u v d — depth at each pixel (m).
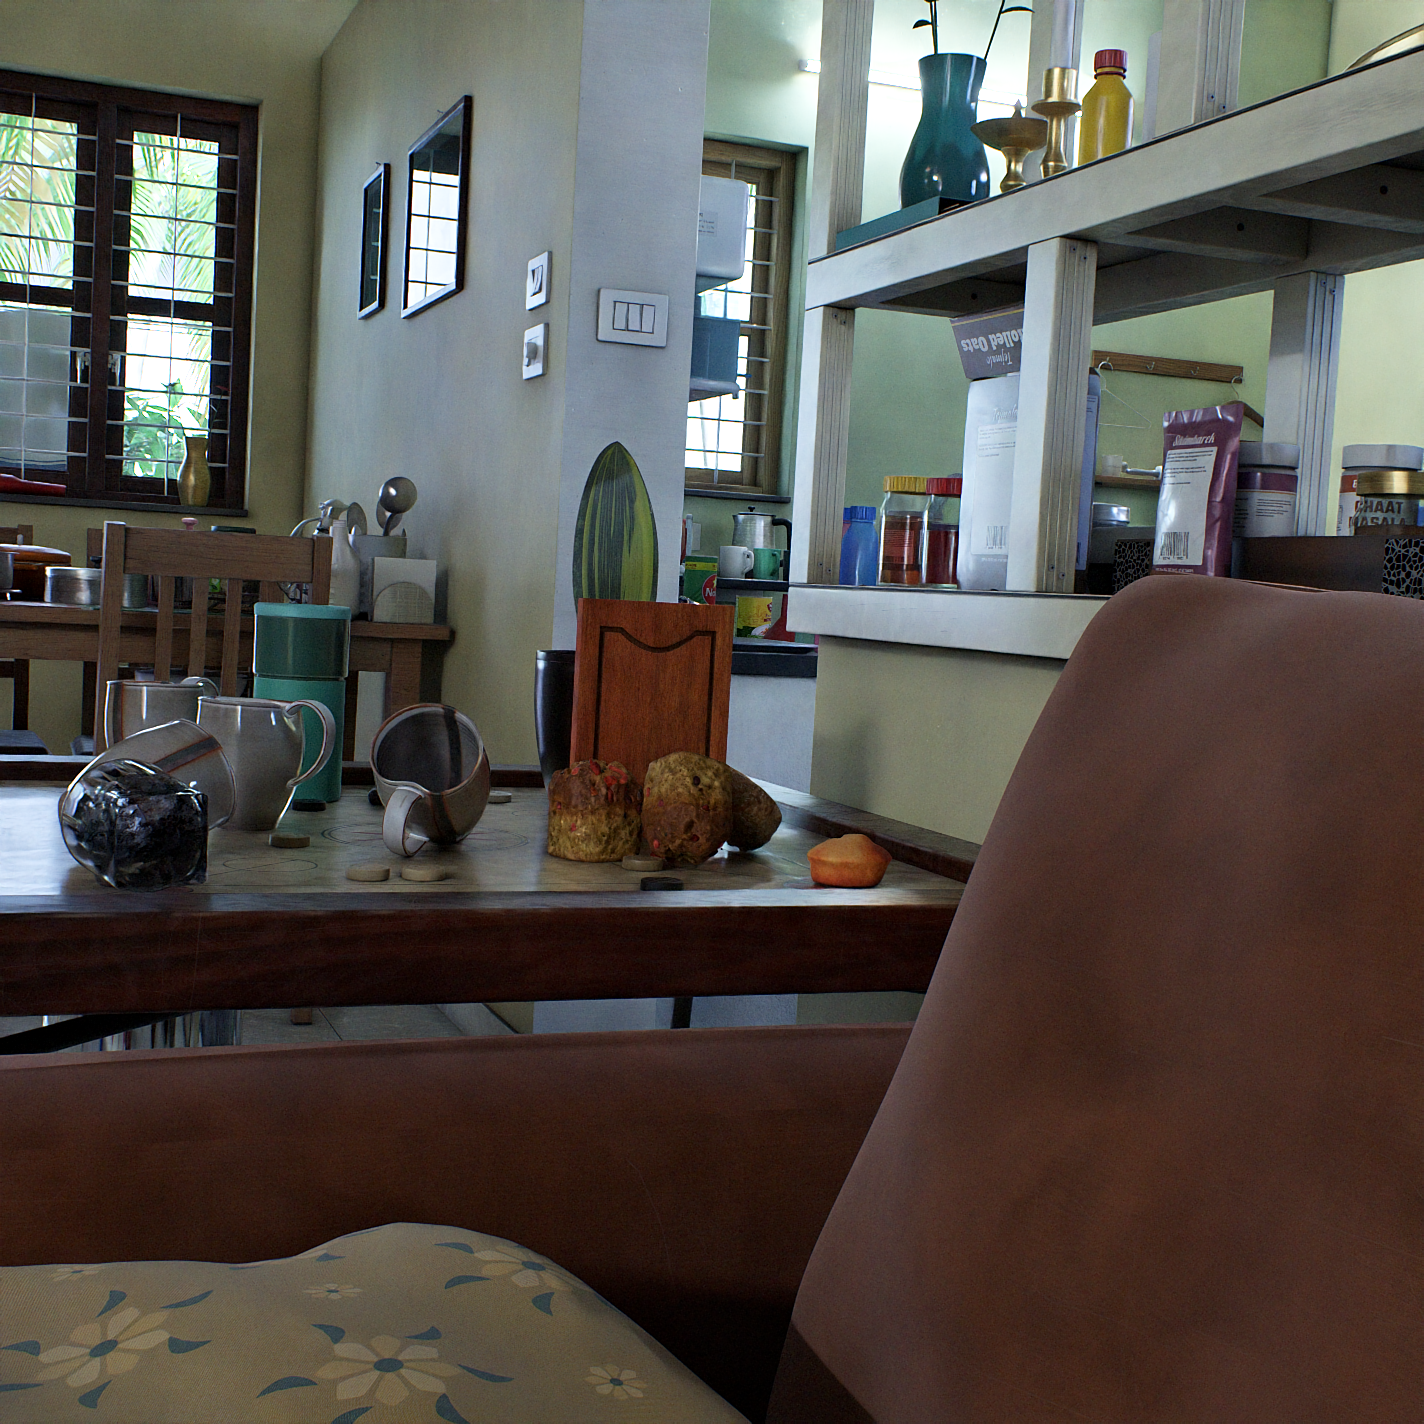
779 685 3.418
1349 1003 0.590
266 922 1.073
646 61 3.065
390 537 3.840
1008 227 1.657
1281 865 0.642
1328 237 1.651
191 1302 0.678
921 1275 0.716
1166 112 1.439
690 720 1.678
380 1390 0.604
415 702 3.718
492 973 1.124
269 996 1.077
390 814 1.393
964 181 1.937
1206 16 1.405
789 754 3.436
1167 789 0.733
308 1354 0.627
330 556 3.467
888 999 1.917
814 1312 0.830
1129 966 0.694
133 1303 0.685
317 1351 0.628
